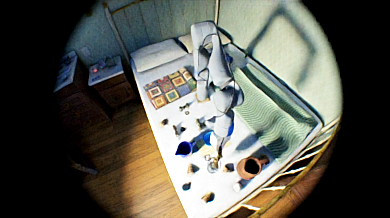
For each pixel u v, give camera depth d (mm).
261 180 785
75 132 1486
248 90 1205
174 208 1169
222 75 440
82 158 1404
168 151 908
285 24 1057
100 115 1525
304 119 986
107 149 1517
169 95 1183
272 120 1014
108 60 1351
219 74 443
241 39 1649
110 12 1196
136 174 1357
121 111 1853
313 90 1072
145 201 1200
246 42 1595
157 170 1387
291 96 1186
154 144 1564
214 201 723
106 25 1269
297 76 1172
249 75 1321
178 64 1483
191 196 742
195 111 1104
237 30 1640
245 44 1626
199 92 1070
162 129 1009
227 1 1548
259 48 1455
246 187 763
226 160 867
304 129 889
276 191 1224
